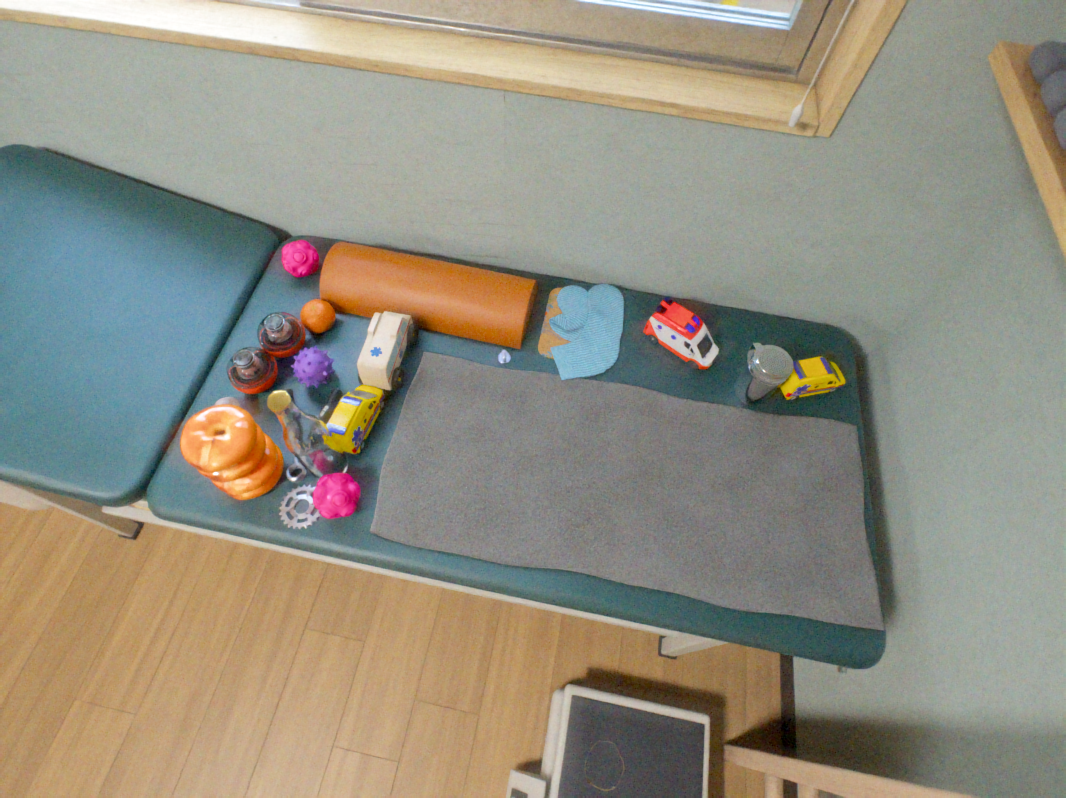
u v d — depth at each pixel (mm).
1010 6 620
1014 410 774
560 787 1092
